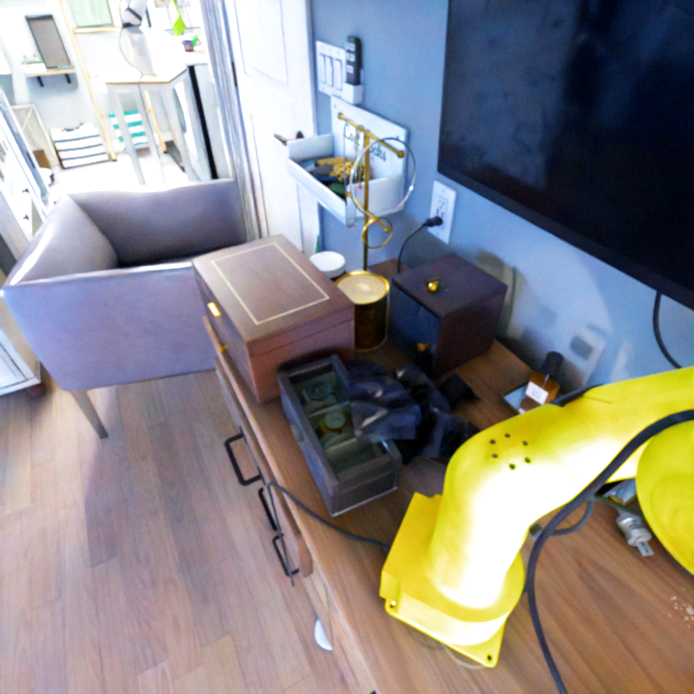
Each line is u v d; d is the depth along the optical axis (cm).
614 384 36.7
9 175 224.2
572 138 43.9
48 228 152.6
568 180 46.1
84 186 361.5
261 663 119.0
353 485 56.4
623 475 36.4
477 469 34.1
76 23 352.2
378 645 48.9
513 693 45.6
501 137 51.8
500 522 34.1
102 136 410.1
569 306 72.0
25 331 134.2
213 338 87.9
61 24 353.1
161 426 178.5
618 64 37.6
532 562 28.2
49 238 148.6
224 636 123.7
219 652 120.9
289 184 170.3
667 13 33.2
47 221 156.2
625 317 63.9
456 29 51.6
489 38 48.0
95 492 157.0
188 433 175.8
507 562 40.2
